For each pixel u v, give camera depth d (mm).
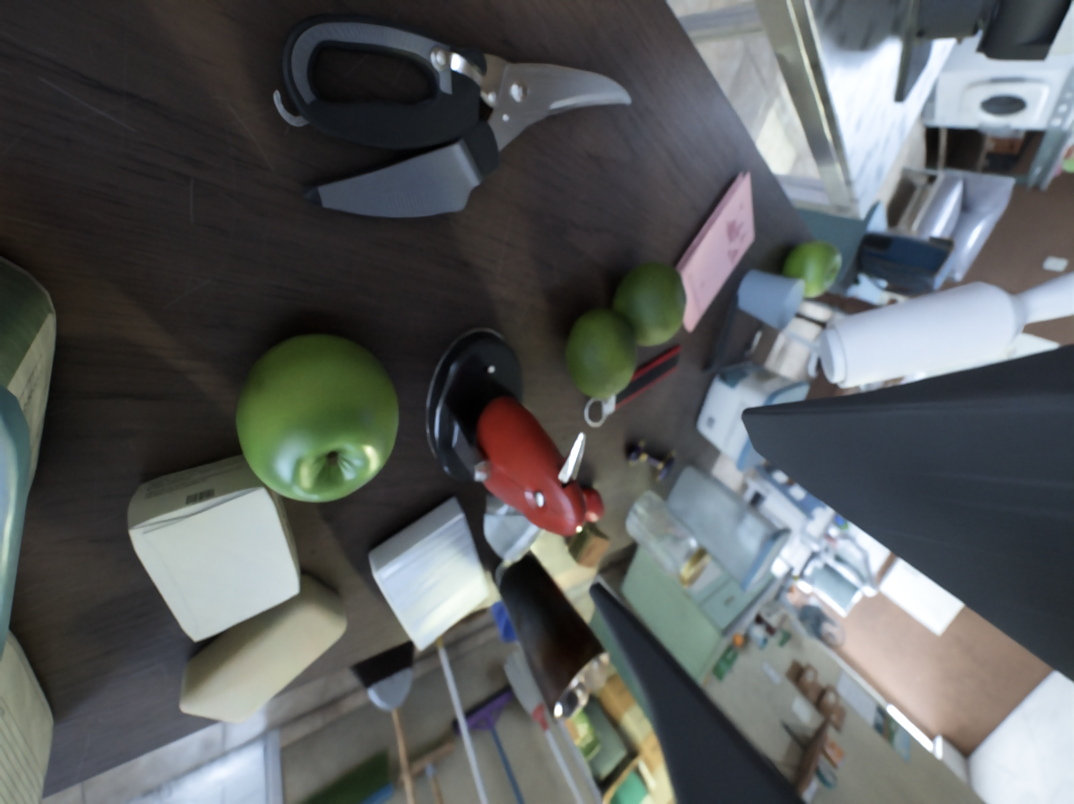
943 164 3605
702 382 607
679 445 656
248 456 179
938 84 2652
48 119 138
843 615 4426
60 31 133
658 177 351
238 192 178
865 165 585
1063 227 3341
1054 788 2620
